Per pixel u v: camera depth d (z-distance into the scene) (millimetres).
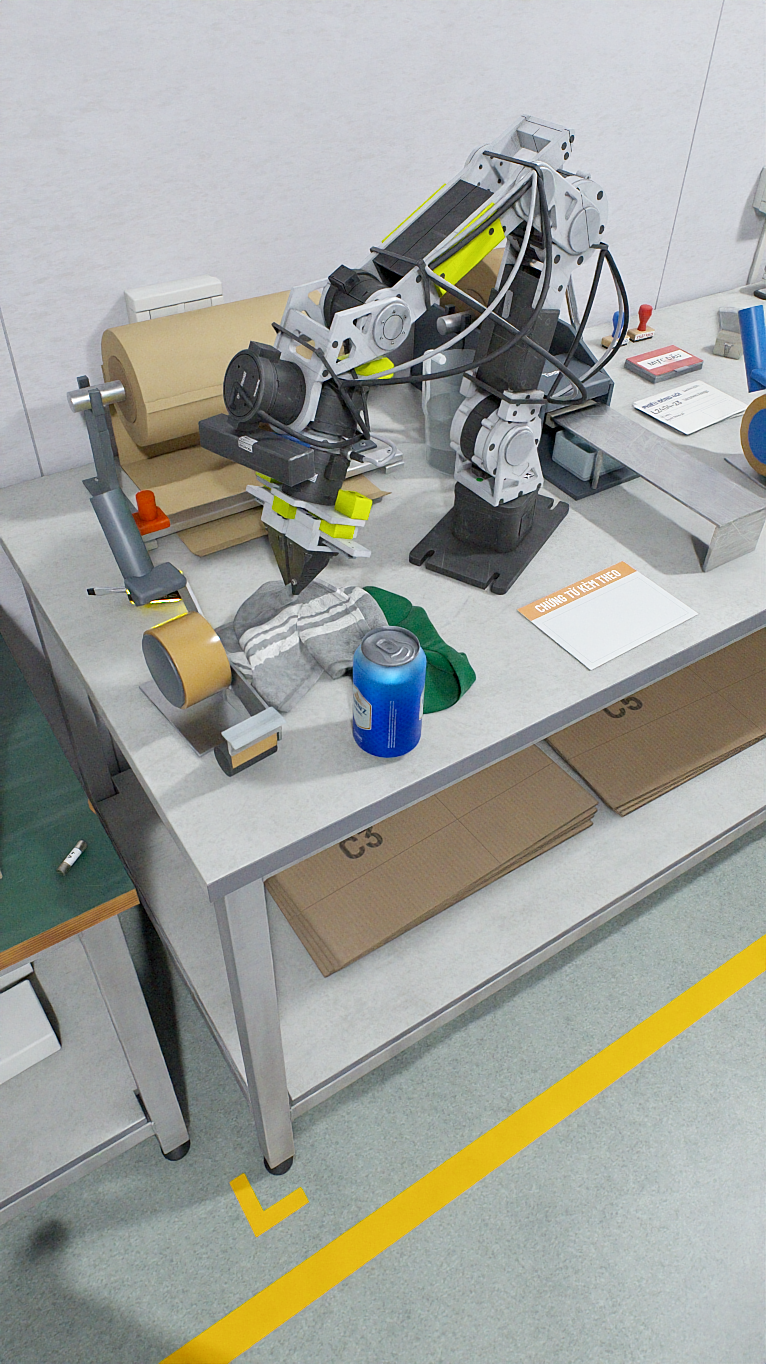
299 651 980
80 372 1188
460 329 1309
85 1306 1226
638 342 1595
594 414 1257
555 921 1423
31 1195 1181
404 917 1385
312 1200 1328
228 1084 1446
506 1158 1376
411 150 1258
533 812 1536
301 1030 1286
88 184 1061
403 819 1518
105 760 1526
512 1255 1284
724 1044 1514
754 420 1243
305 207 1223
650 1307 1243
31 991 1305
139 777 879
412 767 878
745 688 1780
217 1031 1283
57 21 952
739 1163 1380
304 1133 1395
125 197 1092
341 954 1337
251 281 1243
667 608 1060
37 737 1026
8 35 937
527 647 1007
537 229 870
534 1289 1255
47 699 1473
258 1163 1363
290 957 1366
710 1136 1408
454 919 1421
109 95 1019
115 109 1031
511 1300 1245
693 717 1719
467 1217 1318
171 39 1020
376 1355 1196
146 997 1546
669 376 1490
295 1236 1294
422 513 1191
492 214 825
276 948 1376
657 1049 1504
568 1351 1205
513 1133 1403
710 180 1601
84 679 955
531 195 809
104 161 1056
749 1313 1240
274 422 808
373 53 1152
